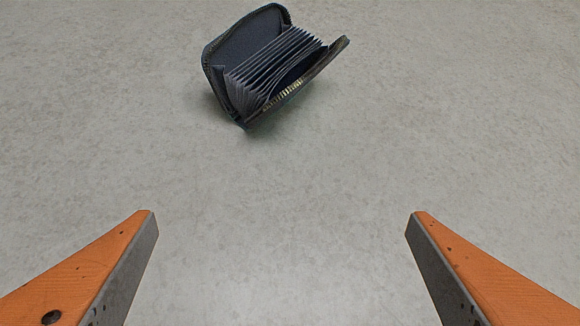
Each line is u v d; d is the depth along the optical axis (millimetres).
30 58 306
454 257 78
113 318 70
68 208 229
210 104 303
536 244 264
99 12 359
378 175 282
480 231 264
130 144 266
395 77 363
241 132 289
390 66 373
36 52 311
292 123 303
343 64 363
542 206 287
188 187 251
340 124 311
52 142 258
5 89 281
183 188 250
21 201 227
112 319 70
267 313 208
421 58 391
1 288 195
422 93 353
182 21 369
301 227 245
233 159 272
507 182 298
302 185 266
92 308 63
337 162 284
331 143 296
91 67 309
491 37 442
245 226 240
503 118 348
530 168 312
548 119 358
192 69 326
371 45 392
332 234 245
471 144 319
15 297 63
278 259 229
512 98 371
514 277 72
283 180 267
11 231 215
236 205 248
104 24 348
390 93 346
